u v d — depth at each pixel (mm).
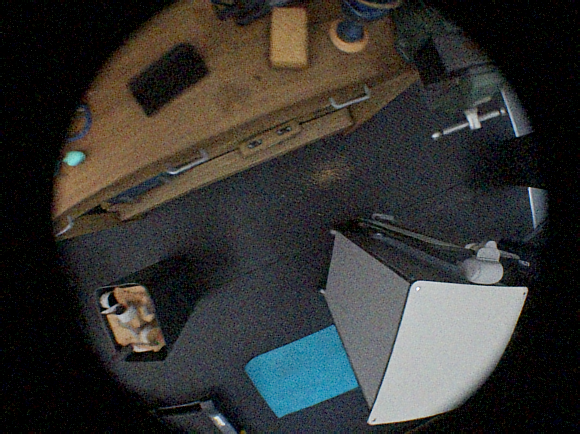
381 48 398
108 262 1268
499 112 378
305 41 360
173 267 1102
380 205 1361
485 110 1349
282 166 1290
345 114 1056
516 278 1497
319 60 393
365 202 1352
